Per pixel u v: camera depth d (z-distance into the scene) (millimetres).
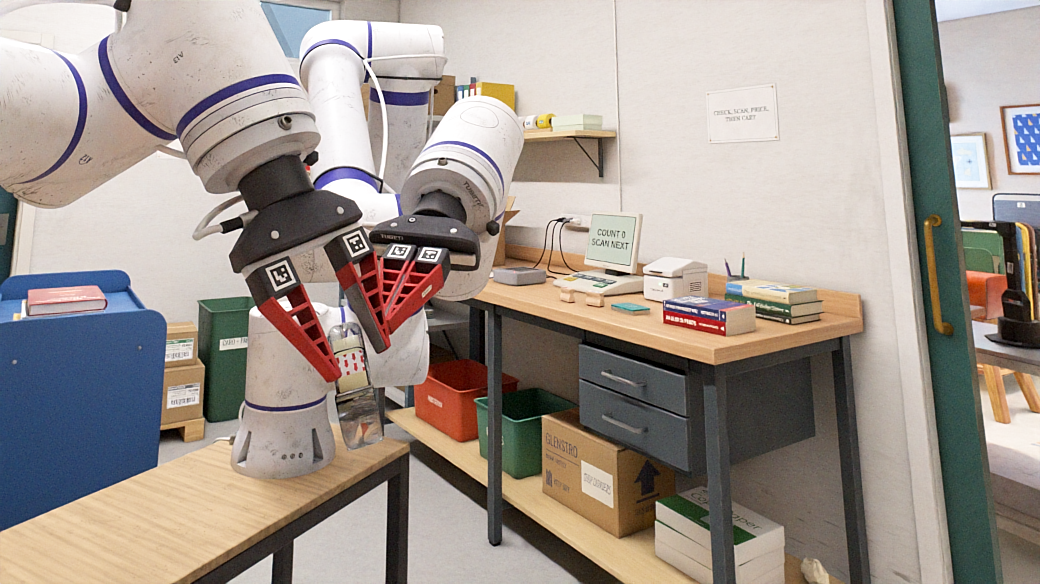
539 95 3521
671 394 1799
